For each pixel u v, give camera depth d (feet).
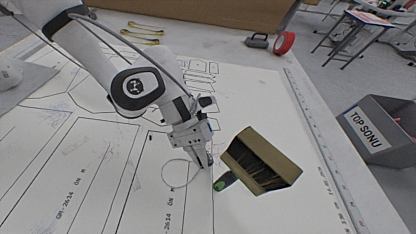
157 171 1.537
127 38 3.234
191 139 1.129
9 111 1.864
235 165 0.993
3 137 1.648
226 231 1.269
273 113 2.158
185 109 1.052
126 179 1.469
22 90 2.054
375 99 5.180
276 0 3.380
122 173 1.501
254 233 1.274
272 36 3.834
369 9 8.300
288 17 3.657
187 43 3.284
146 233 1.224
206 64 2.823
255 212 1.371
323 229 1.327
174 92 1.069
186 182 1.491
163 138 1.780
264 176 0.826
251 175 0.917
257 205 1.408
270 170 0.771
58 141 1.664
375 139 4.675
